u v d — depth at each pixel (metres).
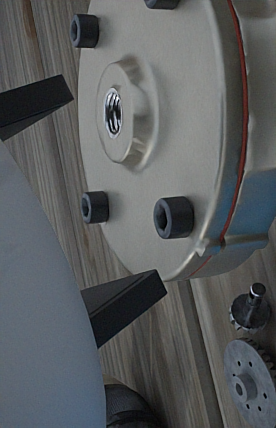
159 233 0.128
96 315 0.092
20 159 0.556
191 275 0.139
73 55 0.417
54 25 0.446
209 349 0.290
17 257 0.067
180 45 0.124
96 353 0.077
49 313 0.069
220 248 0.127
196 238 0.125
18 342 0.065
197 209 0.124
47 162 0.487
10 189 0.070
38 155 0.507
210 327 0.287
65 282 0.073
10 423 0.063
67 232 0.458
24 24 0.511
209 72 0.116
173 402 0.327
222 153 0.115
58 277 0.072
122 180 0.155
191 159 0.124
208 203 0.120
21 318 0.066
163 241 0.138
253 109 0.115
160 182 0.137
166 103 0.131
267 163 0.117
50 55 0.459
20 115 0.092
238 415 0.272
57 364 0.069
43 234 0.072
